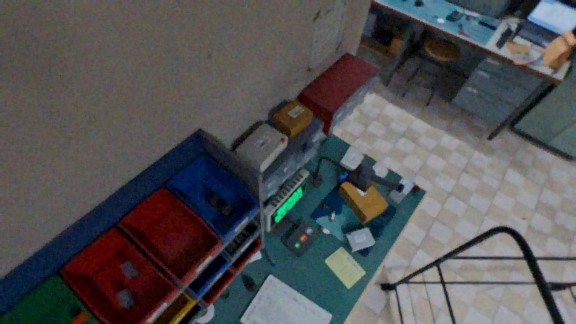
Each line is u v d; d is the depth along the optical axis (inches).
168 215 30.33
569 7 91.22
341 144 65.87
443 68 108.03
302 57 36.64
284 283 49.48
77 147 19.38
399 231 55.44
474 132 114.35
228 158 27.60
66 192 20.69
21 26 13.62
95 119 19.26
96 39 16.51
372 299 80.09
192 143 28.37
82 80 17.19
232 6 22.99
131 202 26.34
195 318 35.43
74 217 22.54
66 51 15.67
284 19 29.25
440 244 89.38
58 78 16.11
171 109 24.12
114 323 22.99
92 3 15.35
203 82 25.27
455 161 106.42
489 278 84.63
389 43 129.10
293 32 31.85
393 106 119.83
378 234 54.87
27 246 20.68
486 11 99.40
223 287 37.45
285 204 44.46
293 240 52.46
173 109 24.29
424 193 60.12
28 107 15.76
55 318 24.92
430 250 88.23
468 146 110.45
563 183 103.52
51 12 14.21
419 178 101.77
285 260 51.54
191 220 30.11
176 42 20.81
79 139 19.17
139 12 17.55
